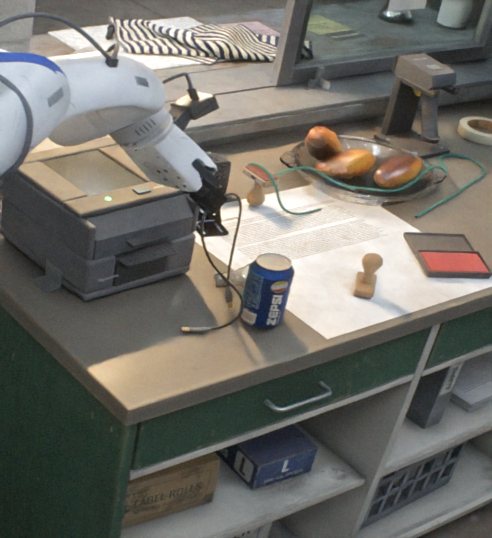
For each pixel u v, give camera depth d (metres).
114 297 1.690
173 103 1.451
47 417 1.716
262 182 1.931
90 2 5.402
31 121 0.981
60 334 1.591
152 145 1.388
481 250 1.965
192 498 1.940
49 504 1.821
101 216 1.611
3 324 1.741
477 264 1.892
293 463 2.034
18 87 0.977
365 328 1.706
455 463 2.490
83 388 1.587
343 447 2.116
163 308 1.682
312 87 2.325
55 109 1.019
